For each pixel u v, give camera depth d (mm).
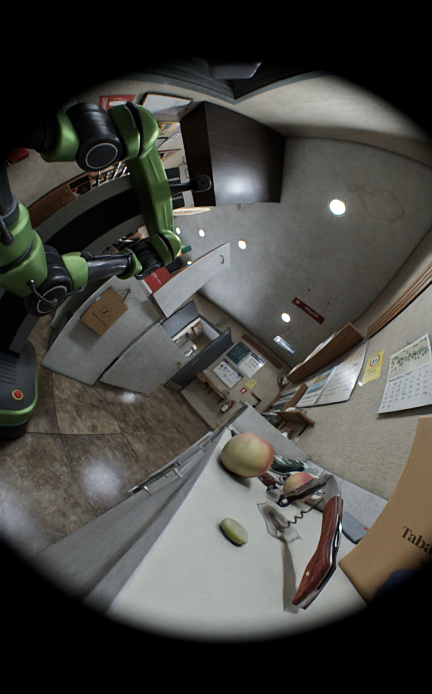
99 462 420
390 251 529
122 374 1140
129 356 1086
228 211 1766
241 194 810
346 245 963
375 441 268
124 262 280
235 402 3847
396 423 217
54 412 339
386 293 794
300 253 1602
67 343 535
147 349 1229
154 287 1095
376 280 908
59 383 498
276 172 656
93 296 558
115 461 543
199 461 286
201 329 10055
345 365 1121
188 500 58
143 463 763
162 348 1406
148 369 1446
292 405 1749
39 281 56
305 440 826
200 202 854
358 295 1279
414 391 191
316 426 857
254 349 4510
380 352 609
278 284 2437
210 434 712
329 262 1342
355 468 258
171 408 2527
